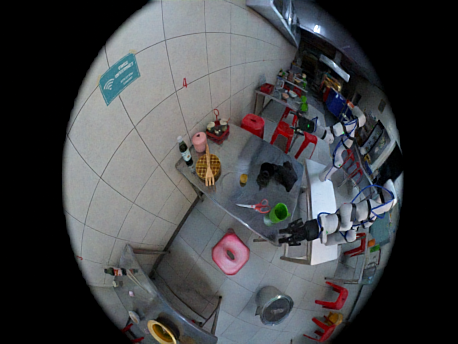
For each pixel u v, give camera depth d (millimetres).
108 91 129
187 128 720
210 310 786
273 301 614
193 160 766
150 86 323
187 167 740
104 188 264
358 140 2159
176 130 637
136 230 561
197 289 912
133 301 247
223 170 731
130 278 341
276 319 503
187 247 1142
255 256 1117
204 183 688
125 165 376
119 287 249
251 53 821
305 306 688
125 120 288
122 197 400
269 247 1158
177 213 1057
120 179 364
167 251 1035
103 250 232
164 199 793
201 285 942
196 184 684
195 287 922
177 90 483
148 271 795
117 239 377
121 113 250
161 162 632
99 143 184
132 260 413
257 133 1267
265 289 855
